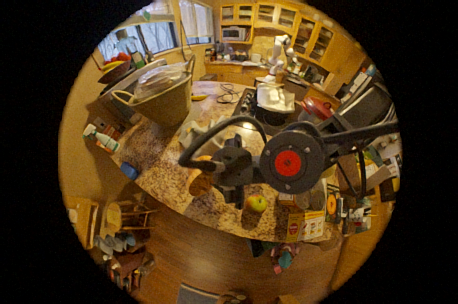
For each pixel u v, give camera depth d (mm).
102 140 275
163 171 352
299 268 585
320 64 796
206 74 1506
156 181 331
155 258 645
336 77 712
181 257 728
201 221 275
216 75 1534
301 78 1156
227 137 433
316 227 240
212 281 579
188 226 948
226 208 300
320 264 522
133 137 443
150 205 1017
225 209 298
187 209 292
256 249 445
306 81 1104
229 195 172
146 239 703
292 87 1347
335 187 309
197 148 60
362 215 140
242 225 272
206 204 304
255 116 499
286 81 1297
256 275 625
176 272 593
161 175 344
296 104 609
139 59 294
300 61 1093
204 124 471
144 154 388
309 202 205
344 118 73
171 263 656
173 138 431
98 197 362
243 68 1370
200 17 525
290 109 445
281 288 444
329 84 898
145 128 474
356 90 573
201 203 305
